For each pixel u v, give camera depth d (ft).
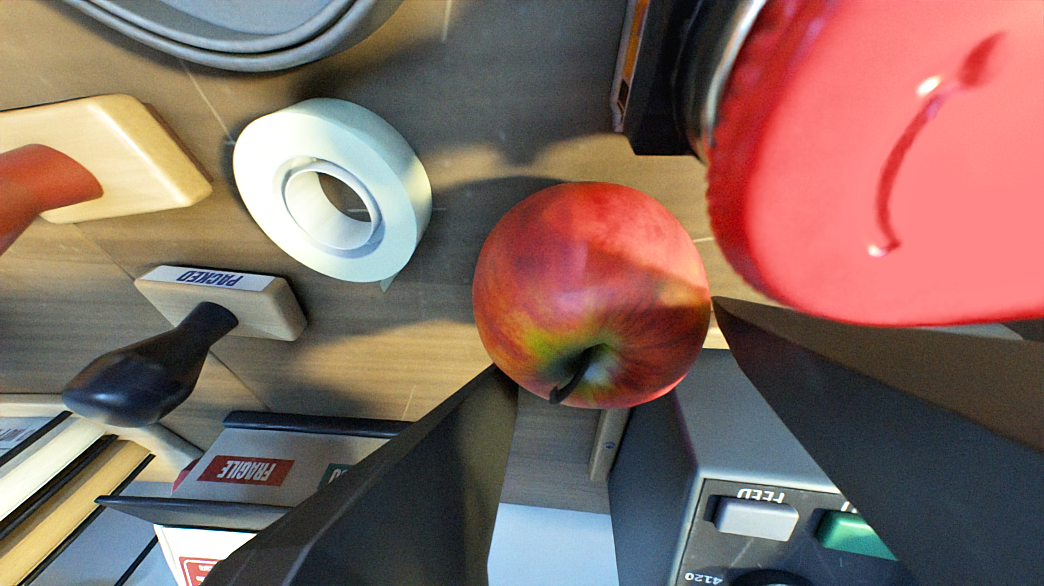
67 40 0.342
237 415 0.822
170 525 0.686
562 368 0.280
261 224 0.375
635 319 0.243
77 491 0.859
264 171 0.332
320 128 0.298
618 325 0.245
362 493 0.207
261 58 0.266
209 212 0.450
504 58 0.301
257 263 0.501
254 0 0.278
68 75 0.362
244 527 0.647
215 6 0.285
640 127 0.202
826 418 0.186
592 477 0.775
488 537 0.287
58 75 0.363
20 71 0.367
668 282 0.240
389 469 0.224
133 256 0.522
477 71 0.309
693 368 0.446
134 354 0.392
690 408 0.404
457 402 0.296
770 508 0.345
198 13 0.290
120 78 0.356
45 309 0.636
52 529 0.832
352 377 0.681
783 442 0.369
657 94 0.188
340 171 0.333
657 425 0.463
